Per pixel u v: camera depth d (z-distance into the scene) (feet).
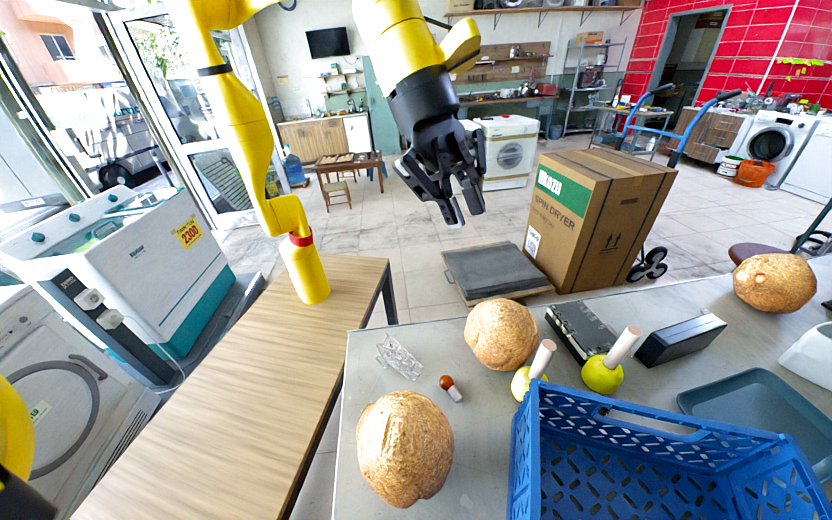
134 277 3.892
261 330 2.240
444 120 0.938
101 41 6.730
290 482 1.320
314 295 2.408
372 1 0.771
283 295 2.604
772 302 1.344
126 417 3.422
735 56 10.864
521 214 9.030
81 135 14.461
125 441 3.320
